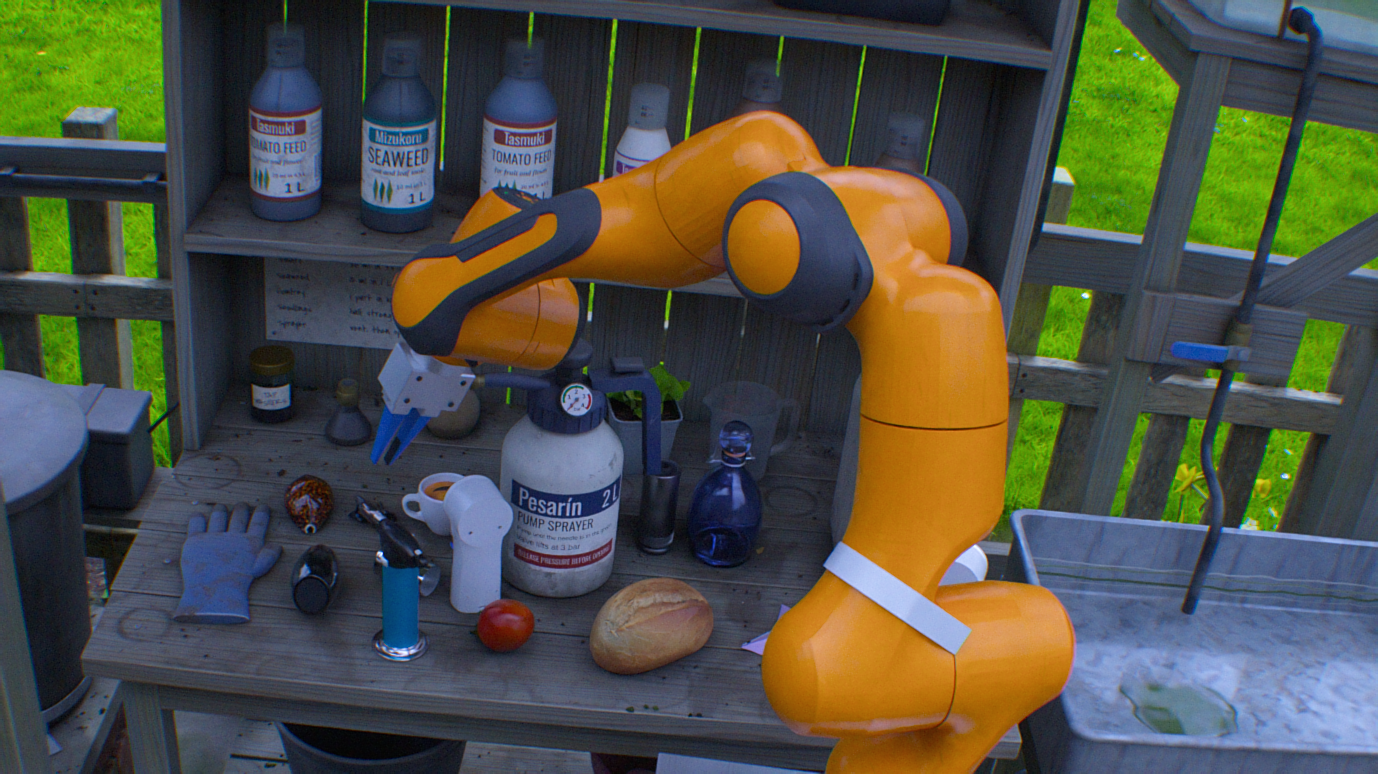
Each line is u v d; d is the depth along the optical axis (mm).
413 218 1825
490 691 1634
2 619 1434
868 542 1139
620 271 1278
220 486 1903
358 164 1950
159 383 3703
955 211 1188
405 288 1376
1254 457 2730
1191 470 2957
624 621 1653
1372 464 2134
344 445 2005
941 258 1180
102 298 2556
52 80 5512
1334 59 1784
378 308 2060
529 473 1694
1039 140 1714
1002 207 1840
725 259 1132
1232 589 2100
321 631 1688
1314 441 2708
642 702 1643
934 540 1118
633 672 1665
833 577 1158
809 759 1712
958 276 1101
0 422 2003
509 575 1783
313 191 1833
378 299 2053
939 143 1920
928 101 1890
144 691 1681
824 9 1662
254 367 1989
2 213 2509
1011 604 1180
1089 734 1669
